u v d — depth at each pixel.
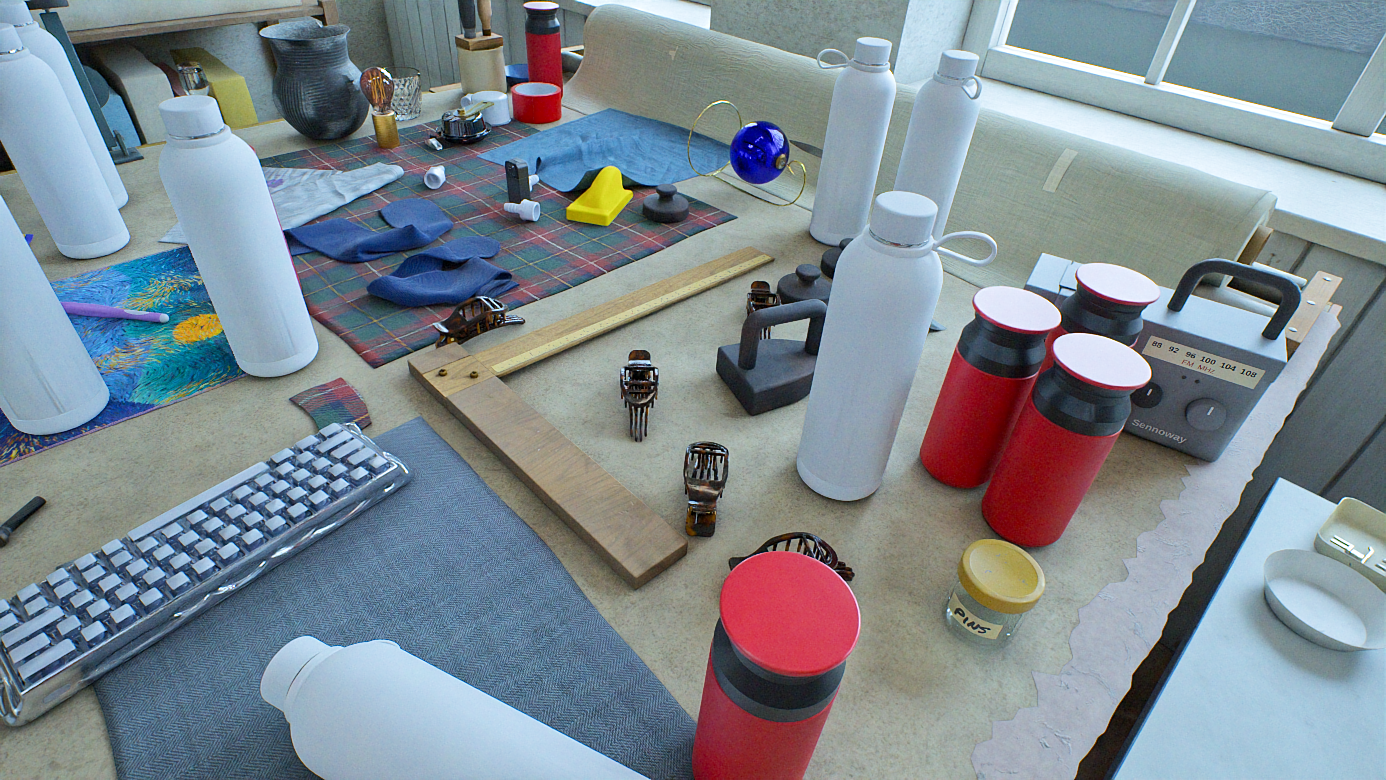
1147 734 0.620
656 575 0.605
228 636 0.543
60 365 0.676
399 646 0.544
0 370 0.647
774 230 1.135
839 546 0.642
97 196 0.945
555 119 1.489
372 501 0.643
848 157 1.009
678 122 1.485
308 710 0.426
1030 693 0.539
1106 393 0.539
